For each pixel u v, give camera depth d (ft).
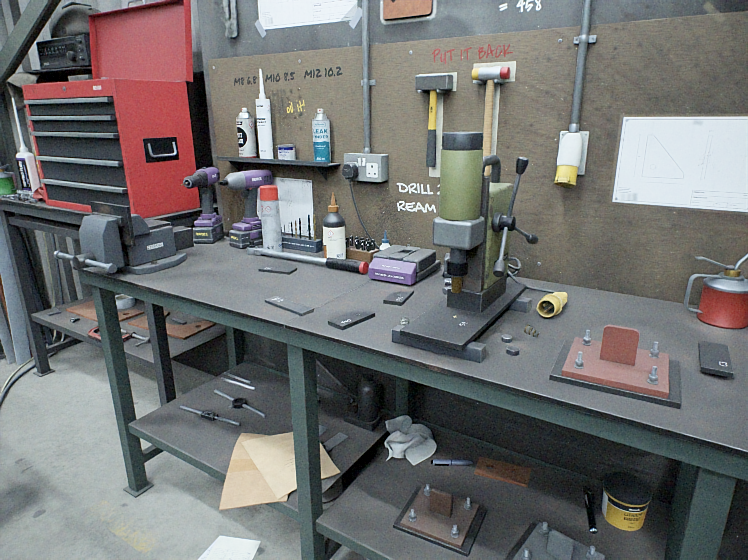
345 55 5.384
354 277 5.043
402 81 5.114
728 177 3.881
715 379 3.081
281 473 5.115
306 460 4.400
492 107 4.625
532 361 3.324
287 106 5.976
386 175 5.455
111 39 7.488
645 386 2.859
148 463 6.932
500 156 4.781
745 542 4.570
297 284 4.856
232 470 5.252
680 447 2.636
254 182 6.092
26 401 8.462
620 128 4.188
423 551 4.301
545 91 4.421
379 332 3.784
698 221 4.061
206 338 7.939
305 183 6.131
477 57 4.656
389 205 5.580
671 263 4.247
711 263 4.093
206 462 5.425
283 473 5.112
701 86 3.827
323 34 5.528
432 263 5.071
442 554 4.270
